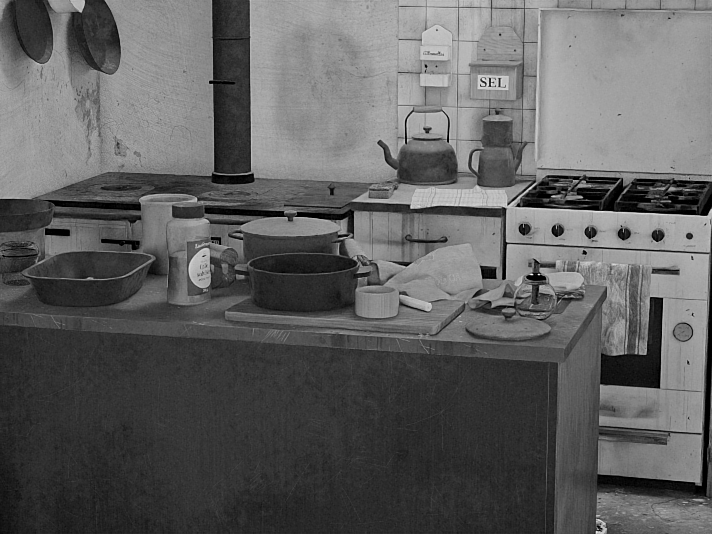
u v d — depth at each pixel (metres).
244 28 6.021
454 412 3.698
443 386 3.694
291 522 3.839
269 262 4.008
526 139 5.982
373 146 6.130
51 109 5.982
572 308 3.961
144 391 3.873
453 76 6.008
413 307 3.884
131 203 5.702
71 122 6.141
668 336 5.392
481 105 6.001
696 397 5.403
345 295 3.863
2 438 3.984
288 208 5.615
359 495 3.787
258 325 3.796
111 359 3.879
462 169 6.058
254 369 3.797
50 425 3.947
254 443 3.828
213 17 6.031
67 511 3.975
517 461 3.682
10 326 3.928
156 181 6.152
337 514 3.808
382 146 5.894
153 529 3.927
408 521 3.768
